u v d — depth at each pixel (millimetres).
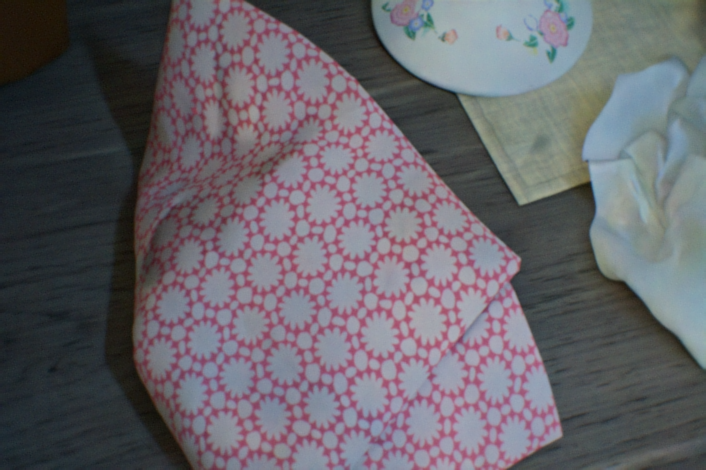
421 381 752
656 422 784
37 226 857
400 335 753
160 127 863
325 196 782
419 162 789
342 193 782
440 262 760
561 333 817
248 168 805
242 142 827
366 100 803
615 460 770
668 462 775
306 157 793
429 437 755
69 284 832
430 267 759
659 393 794
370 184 782
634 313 826
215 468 737
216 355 758
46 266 840
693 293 800
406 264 761
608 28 959
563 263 846
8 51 911
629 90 888
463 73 920
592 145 886
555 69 927
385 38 942
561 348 811
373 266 763
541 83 923
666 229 856
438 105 918
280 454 736
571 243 855
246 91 823
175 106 851
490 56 923
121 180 878
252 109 823
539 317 824
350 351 753
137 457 767
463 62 922
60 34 930
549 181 880
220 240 784
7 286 831
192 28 839
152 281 789
